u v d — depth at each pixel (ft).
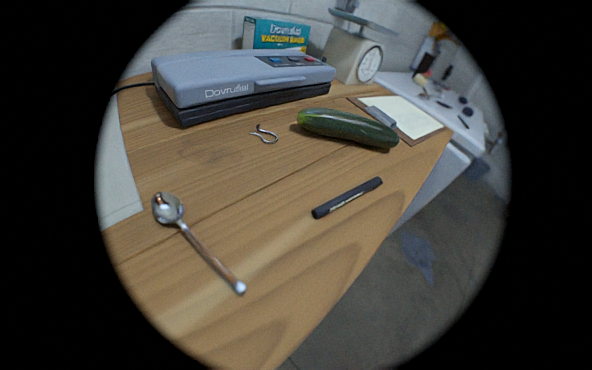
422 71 3.311
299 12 1.846
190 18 1.232
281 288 0.531
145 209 0.577
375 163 1.081
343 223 0.742
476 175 6.779
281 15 1.753
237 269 0.537
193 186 0.689
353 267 0.627
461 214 5.431
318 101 1.481
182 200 0.638
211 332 0.413
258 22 1.370
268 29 1.473
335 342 2.596
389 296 3.269
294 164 0.907
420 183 1.061
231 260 0.550
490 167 7.021
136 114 0.882
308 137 1.095
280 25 1.523
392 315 3.036
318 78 1.360
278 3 1.626
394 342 2.715
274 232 0.646
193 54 1.008
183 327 0.400
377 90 2.136
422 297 3.366
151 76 1.194
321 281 0.572
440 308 3.253
